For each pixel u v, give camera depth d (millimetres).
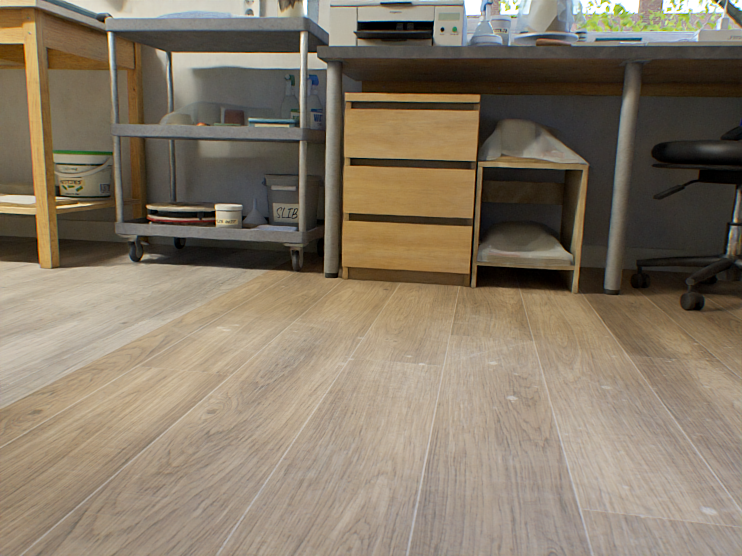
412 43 2033
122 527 705
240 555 662
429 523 729
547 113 2484
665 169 2448
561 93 2442
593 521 743
